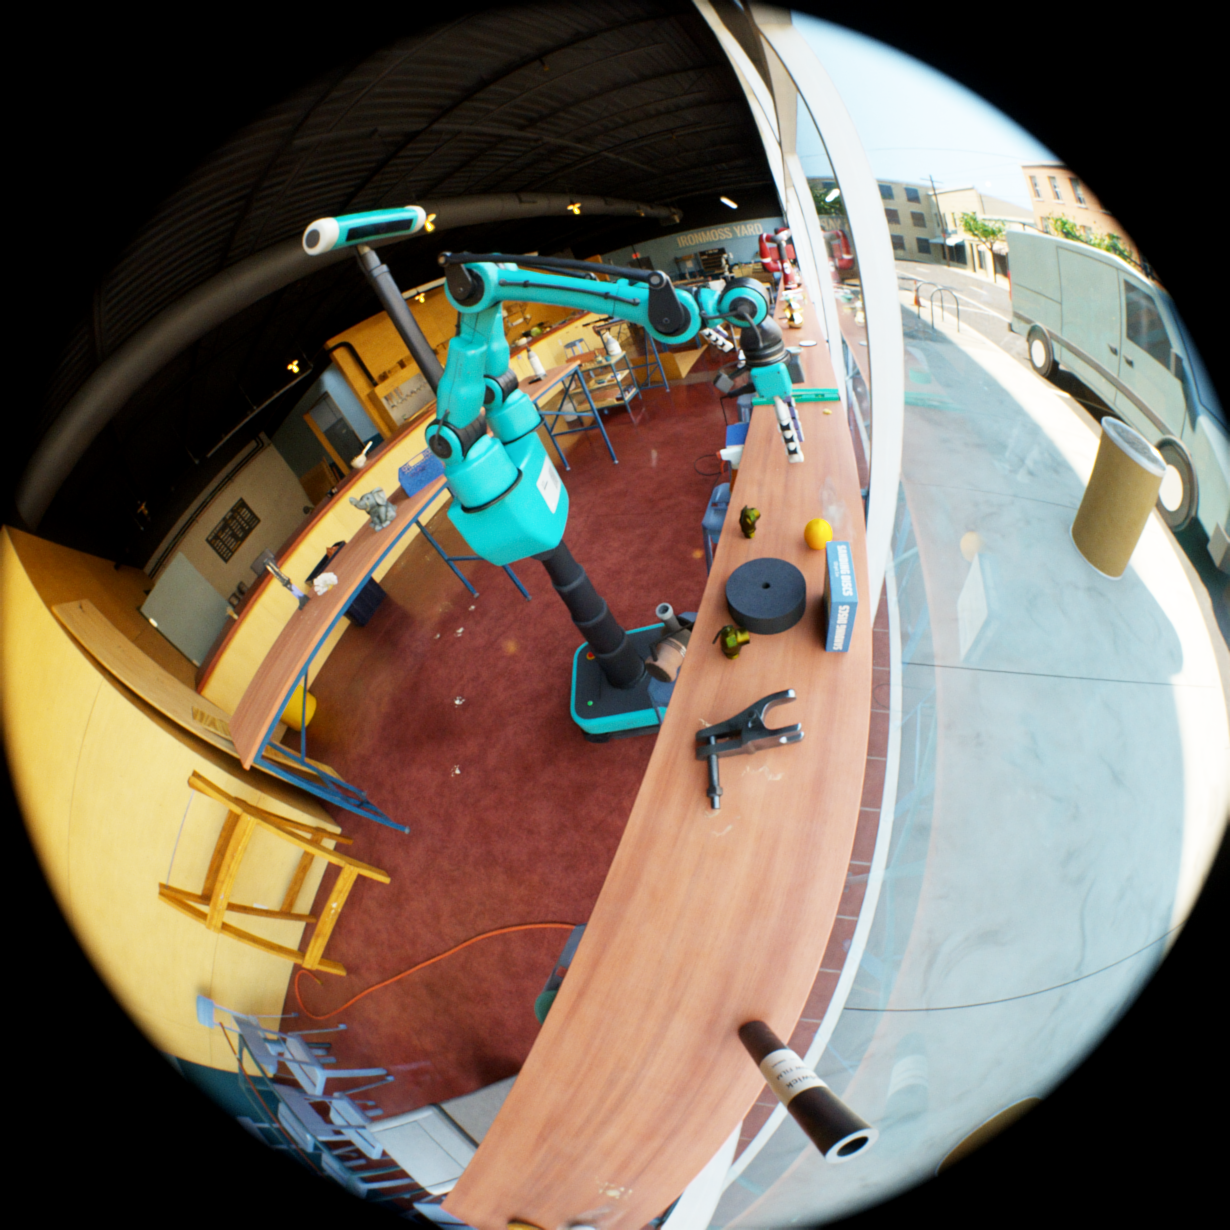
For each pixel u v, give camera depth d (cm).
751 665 66.7
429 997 117.6
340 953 138.0
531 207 326.4
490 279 41.5
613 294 41.8
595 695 175.4
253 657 261.8
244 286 106.4
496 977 122.6
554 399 602.1
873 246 39.1
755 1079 24.6
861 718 53.7
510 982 120.1
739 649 66.6
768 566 72.4
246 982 88.7
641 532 278.2
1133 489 70.2
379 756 228.6
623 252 1052.0
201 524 546.2
